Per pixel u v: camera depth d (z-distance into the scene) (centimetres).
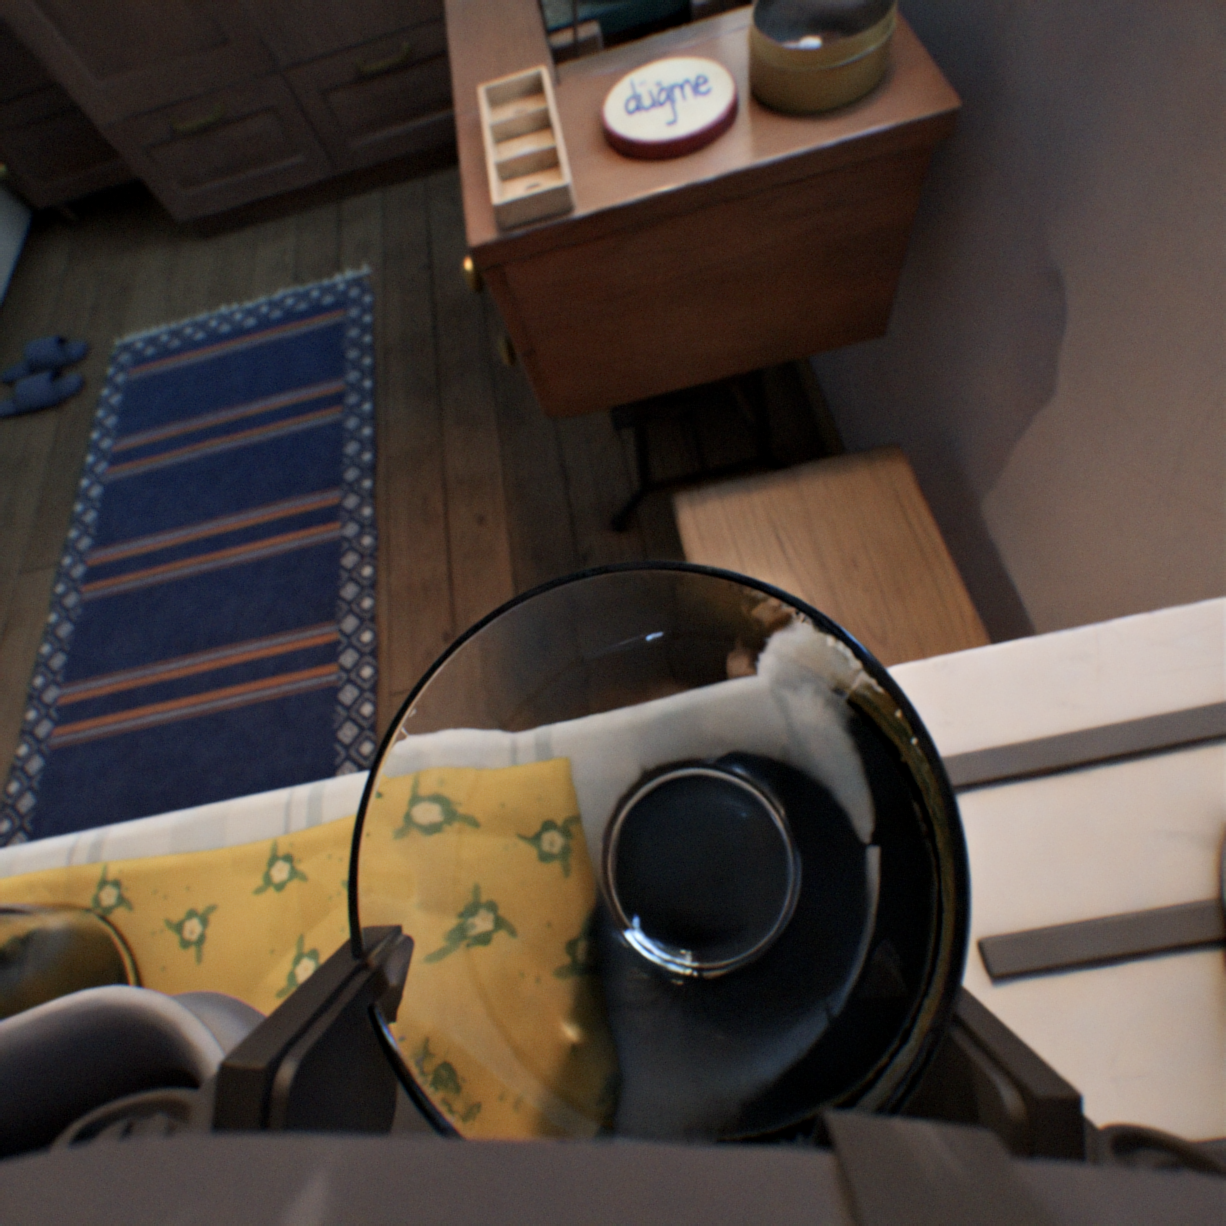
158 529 150.8
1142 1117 19.3
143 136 166.1
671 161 54.0
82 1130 6.0
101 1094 11.8
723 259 59.7
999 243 58.6
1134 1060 19.8
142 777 125.1
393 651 127.4
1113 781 22.9
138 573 146.3
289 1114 6.8
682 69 56.3
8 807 127.7
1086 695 24.1
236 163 175.4
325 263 181.0
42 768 129.9
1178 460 44.3
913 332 79.8
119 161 194.2
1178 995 20.2
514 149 57.7
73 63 151.0
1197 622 24.5
